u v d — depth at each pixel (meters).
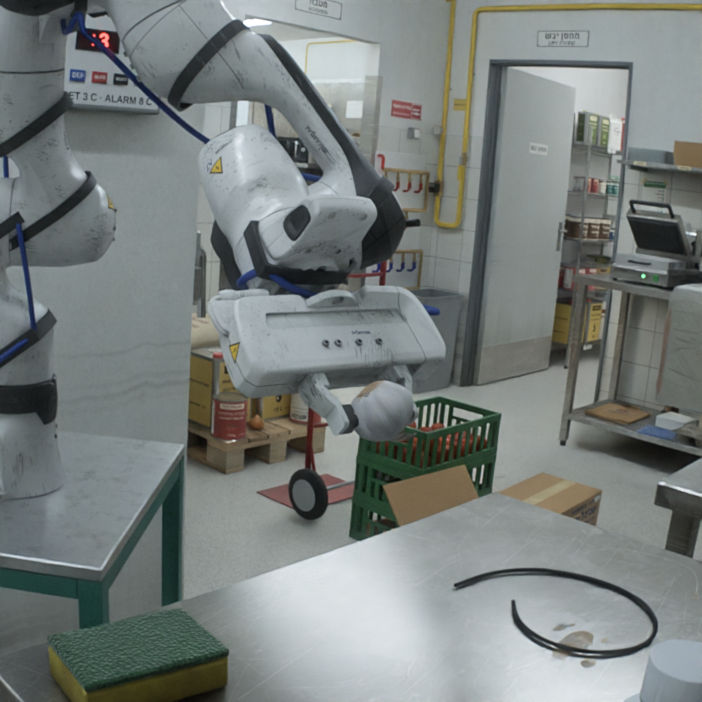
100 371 1.851
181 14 0.806
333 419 0.679
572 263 6.910
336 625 0.834
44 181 0.987
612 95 7.306
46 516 1.011
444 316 5.531
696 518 1.319
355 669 0.756
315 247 0.730
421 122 5.563
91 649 0.674
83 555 0.922
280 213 0.744
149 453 1.273
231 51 0.824
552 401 5.589
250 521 3.349
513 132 5.601
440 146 5.653
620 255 4.384
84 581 0.900
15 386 1.038
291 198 0.759
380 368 0.735
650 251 4.534
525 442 4.657
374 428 0.673
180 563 1.355
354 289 5.486
